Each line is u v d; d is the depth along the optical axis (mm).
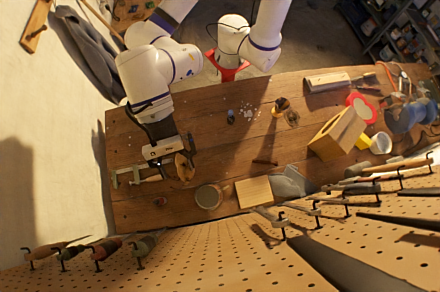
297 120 936
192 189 858
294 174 866
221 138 915
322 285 123
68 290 177
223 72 1151
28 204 417
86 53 796
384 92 987
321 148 824
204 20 2217
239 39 907
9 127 394
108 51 1030
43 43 557
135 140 916
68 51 734
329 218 306
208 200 845
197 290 170
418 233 125
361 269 72
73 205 628
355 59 2087
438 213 135
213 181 866
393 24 1646
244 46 909
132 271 252
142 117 428
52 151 577
